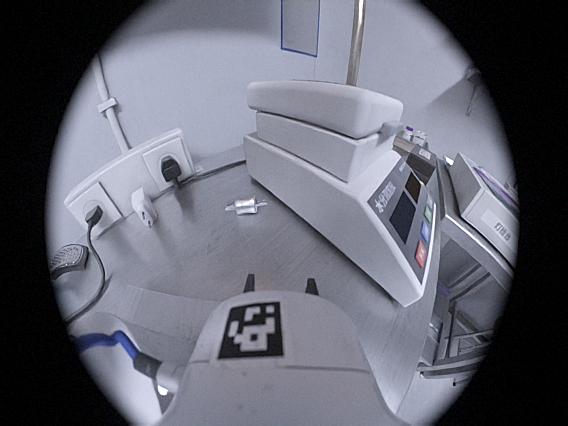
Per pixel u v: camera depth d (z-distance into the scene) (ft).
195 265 0.565
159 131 0.940
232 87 1.180
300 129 0.493
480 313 1.554
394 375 0.292
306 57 1.485
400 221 0.432
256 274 0.551
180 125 1.046
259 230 0.694
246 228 0.702
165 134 0.786
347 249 0.542
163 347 0.214
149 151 0.690
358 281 0.522
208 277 0.534
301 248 0.629
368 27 1.476
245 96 1.322
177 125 1.027
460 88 0.981
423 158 0.930
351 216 0.462
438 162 1.510
